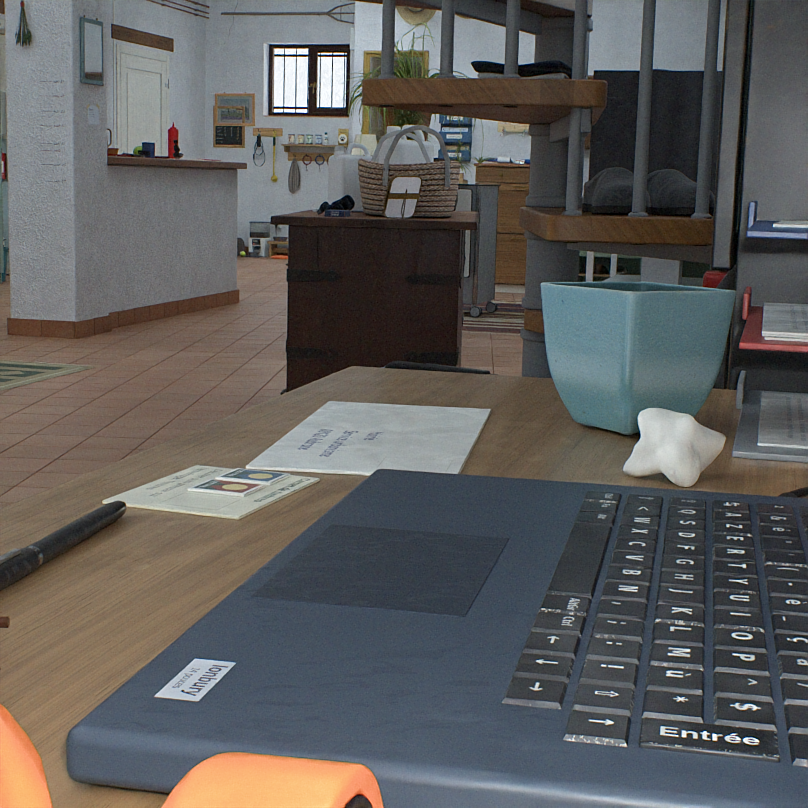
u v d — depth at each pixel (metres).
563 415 0.921
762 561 0.509
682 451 0.707
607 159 9.070
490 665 0.392
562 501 0.596
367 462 0.741
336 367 4.337
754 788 0.316
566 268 2.907
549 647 0.404
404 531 0.537
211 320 8.712
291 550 0.507
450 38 2.254
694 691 0.373
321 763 0.234
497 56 11.513
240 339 7.748
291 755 0.330
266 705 0.358
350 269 4.286
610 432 0.862
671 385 0.840
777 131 1.107
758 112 1.108
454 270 4.268
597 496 0.601
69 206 7.479
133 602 0.497
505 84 2.217
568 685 0.378
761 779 0.321
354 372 1.098
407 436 0.819
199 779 0.228
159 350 7.175
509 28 2.222
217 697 0.363
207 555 0.560
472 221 4.193
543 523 0.557
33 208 7.537
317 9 15.322
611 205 2.326
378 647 0.404
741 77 1.109
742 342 0.780
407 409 0.915
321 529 0.538
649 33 2.208
